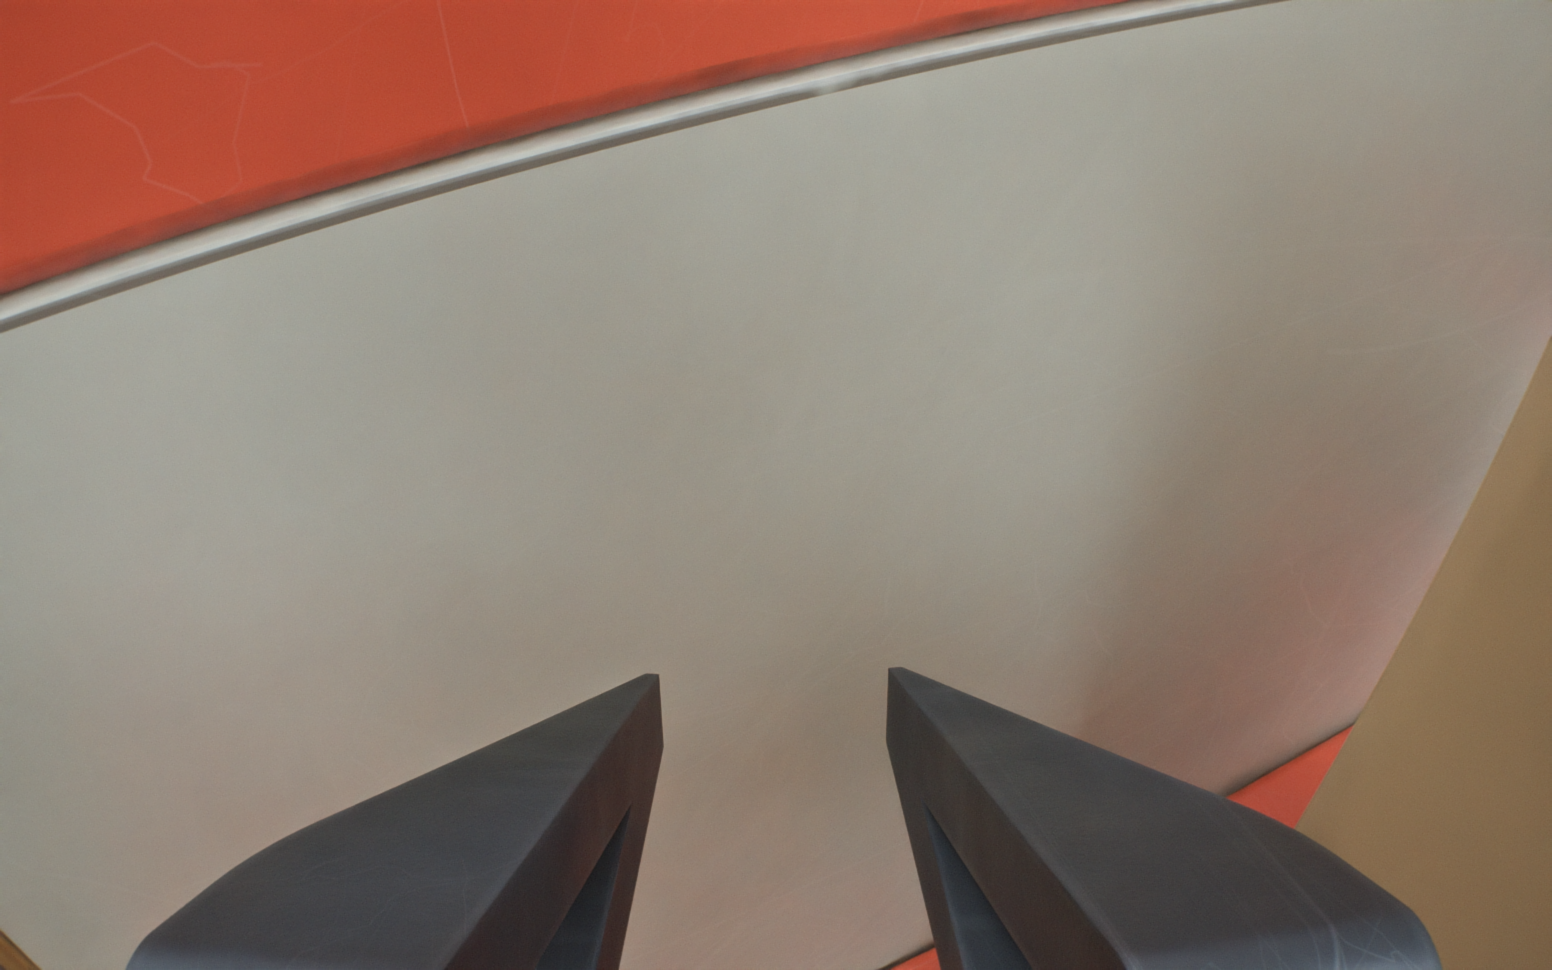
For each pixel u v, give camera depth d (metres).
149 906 0.189
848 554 0.208
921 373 0.187
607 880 0.120
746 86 0.145
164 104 0.113
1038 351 0.196
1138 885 0.080
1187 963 0.069
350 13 0.116
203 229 0.128
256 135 0.120
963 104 0.158
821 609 0.215
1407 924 0.070
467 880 0.084
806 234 0.161
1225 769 0.363
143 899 0.187
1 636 0.144
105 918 0.186
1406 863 0.147
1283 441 0.250
